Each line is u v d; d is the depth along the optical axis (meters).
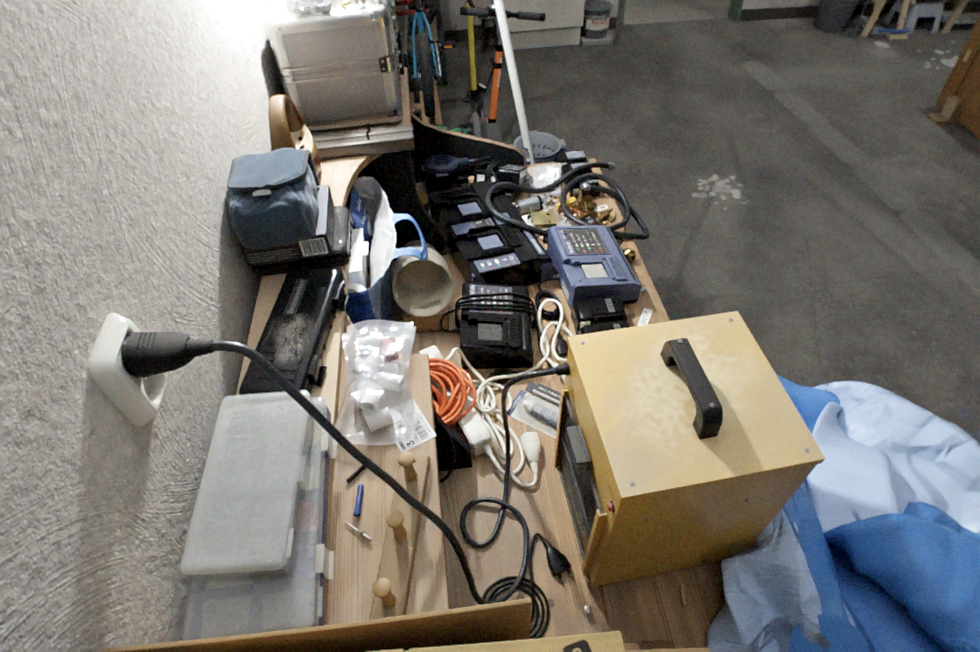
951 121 3.265
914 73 3.710
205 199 0.791
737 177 2.957
